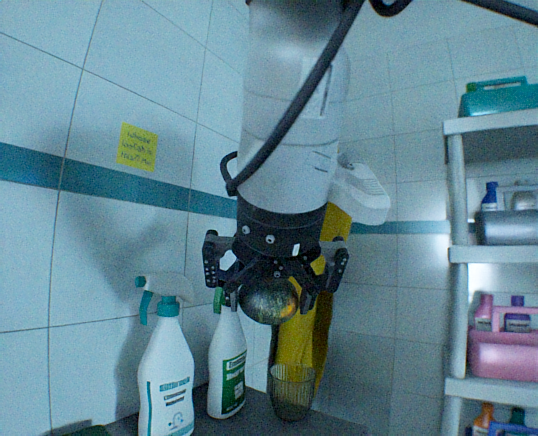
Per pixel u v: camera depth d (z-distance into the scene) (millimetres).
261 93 156
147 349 377
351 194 192
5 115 304
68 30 365
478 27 923
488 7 109
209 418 443
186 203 568
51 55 348
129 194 462
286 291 307
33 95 332
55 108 358
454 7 978
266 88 152
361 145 1147
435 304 919
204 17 615
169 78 534
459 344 634
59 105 363
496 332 683
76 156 387
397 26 1112
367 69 1167
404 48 1081
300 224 202
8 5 291
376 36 1164
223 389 449
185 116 570
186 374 392
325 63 123
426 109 1012
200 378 573
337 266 263
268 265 262
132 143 467
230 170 687
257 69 151
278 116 158
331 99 156
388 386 962
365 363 1023
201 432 401
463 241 665
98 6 402
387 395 958
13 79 309
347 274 1115
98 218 415
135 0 461
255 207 199
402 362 950
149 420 347
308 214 199
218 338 469
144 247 483
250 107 167
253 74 154
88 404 373
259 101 159
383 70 1125
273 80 148
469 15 944
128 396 431
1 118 300
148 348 377
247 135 179
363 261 1085
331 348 1108
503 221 645
